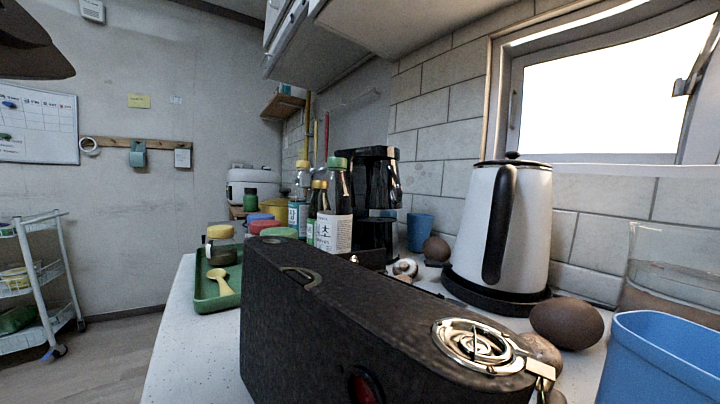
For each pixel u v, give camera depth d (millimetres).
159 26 1113
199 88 1341
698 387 67
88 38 922
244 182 1278
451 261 365
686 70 259
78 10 880
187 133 1352
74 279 1054
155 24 1097
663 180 241
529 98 463
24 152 851
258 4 1283
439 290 347
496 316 274
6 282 739
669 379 74
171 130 1290
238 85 1488
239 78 1482
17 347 758
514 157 324
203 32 1275
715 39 217
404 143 666
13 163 841
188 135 1357
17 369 775
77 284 1066
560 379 166
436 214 585
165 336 194
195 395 140
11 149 826
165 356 170
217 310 247
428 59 570
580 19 311
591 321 182
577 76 379
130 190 1201
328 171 1088
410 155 649
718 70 222
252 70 1523
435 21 471
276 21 761
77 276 1063
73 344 940
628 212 278
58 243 989
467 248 322
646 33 281
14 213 865
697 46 251
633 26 292
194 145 1391
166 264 1389
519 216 272
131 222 1228
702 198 213
